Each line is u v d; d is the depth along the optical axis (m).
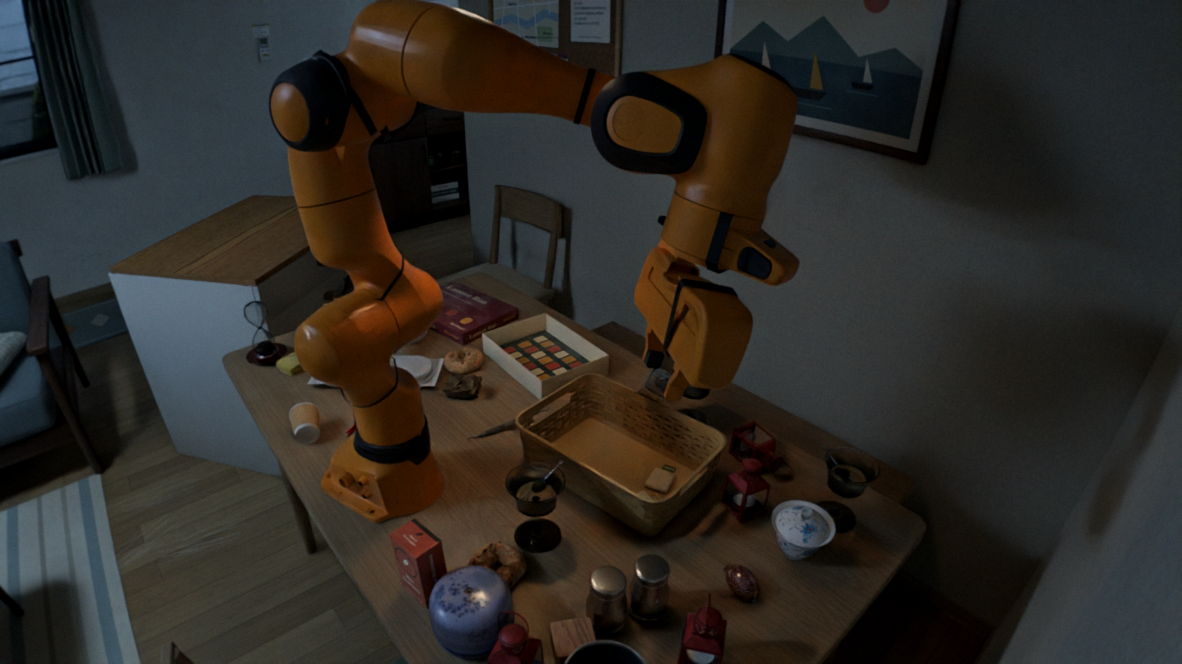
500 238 2.766
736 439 1.142
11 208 2.875
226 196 3.695
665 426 1.134
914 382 1.484
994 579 1.454
